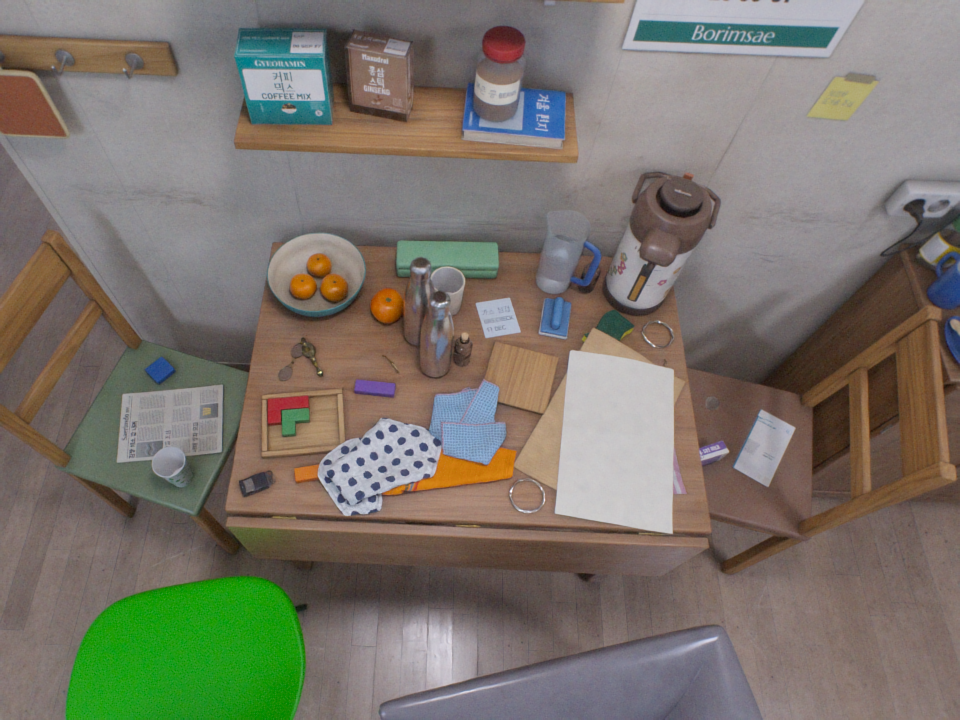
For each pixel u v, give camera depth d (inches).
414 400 56.40
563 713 47.16
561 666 47.46
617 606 77.28
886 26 43.38
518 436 55.07
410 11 43.77
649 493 52.88
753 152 52.98
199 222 63.38
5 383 89.01
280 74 43.16
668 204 49.99
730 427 68.39
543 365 57.44
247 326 79.79
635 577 78.78
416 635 75.57
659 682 47.80
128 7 44.37
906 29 43.52
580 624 76.33
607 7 42.95
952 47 44.53
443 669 74.01
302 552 59.23
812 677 74.14
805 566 79.63
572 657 48.19
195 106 51.33
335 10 43.93
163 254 68.00
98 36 46.36
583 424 55.20
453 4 43.22
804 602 77.75
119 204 61.57
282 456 53.80
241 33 42.98
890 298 62.84
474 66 47.21
